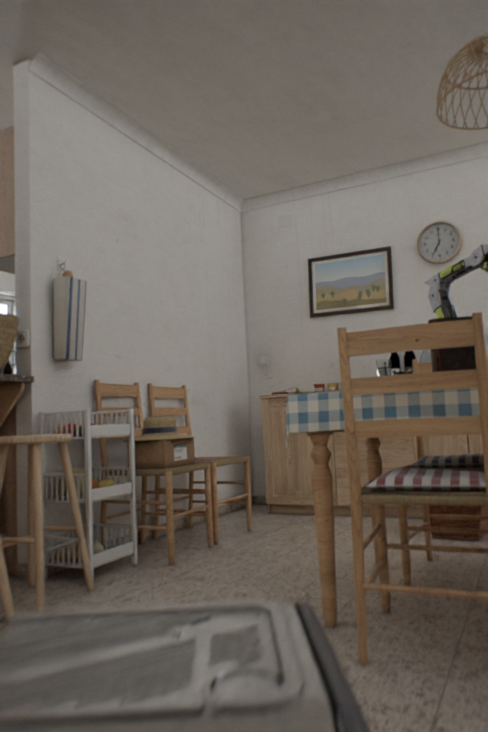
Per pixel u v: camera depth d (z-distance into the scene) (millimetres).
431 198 4156
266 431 4149
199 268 4163
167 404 3652
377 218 4326
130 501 2776
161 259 3730
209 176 4279
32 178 2784
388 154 4070
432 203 4150
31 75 2835
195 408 3951
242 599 2167
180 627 618
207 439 4061
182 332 3884
